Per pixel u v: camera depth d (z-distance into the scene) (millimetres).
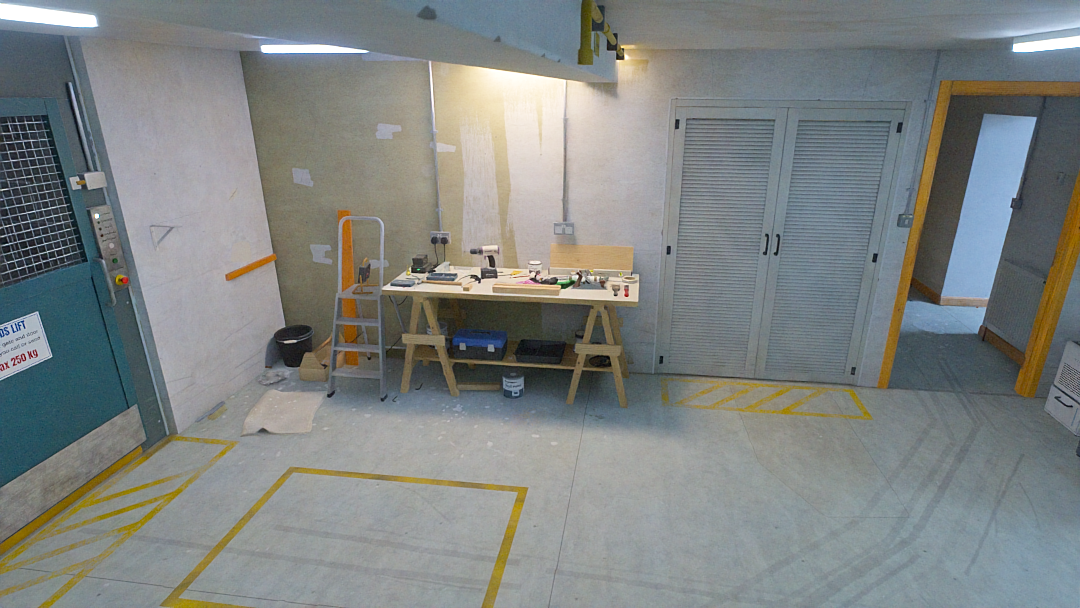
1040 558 2752
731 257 4173
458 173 4213
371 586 2583
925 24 2283
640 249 4234
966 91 3616
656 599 2526
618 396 4029
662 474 3355
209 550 2775
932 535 2896
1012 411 4034
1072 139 4277
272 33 614
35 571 2640
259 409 3958
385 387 4149
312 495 3161
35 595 2514
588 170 4090
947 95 3637
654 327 4423
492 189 4221
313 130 4240
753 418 3935
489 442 3650
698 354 4466
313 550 2782
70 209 2972
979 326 5510
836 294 4168
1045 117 4579
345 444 3619
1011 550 2800
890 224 3957
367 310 4682
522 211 4248
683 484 3270
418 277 4147
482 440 3671
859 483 3283
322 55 4051
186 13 453
